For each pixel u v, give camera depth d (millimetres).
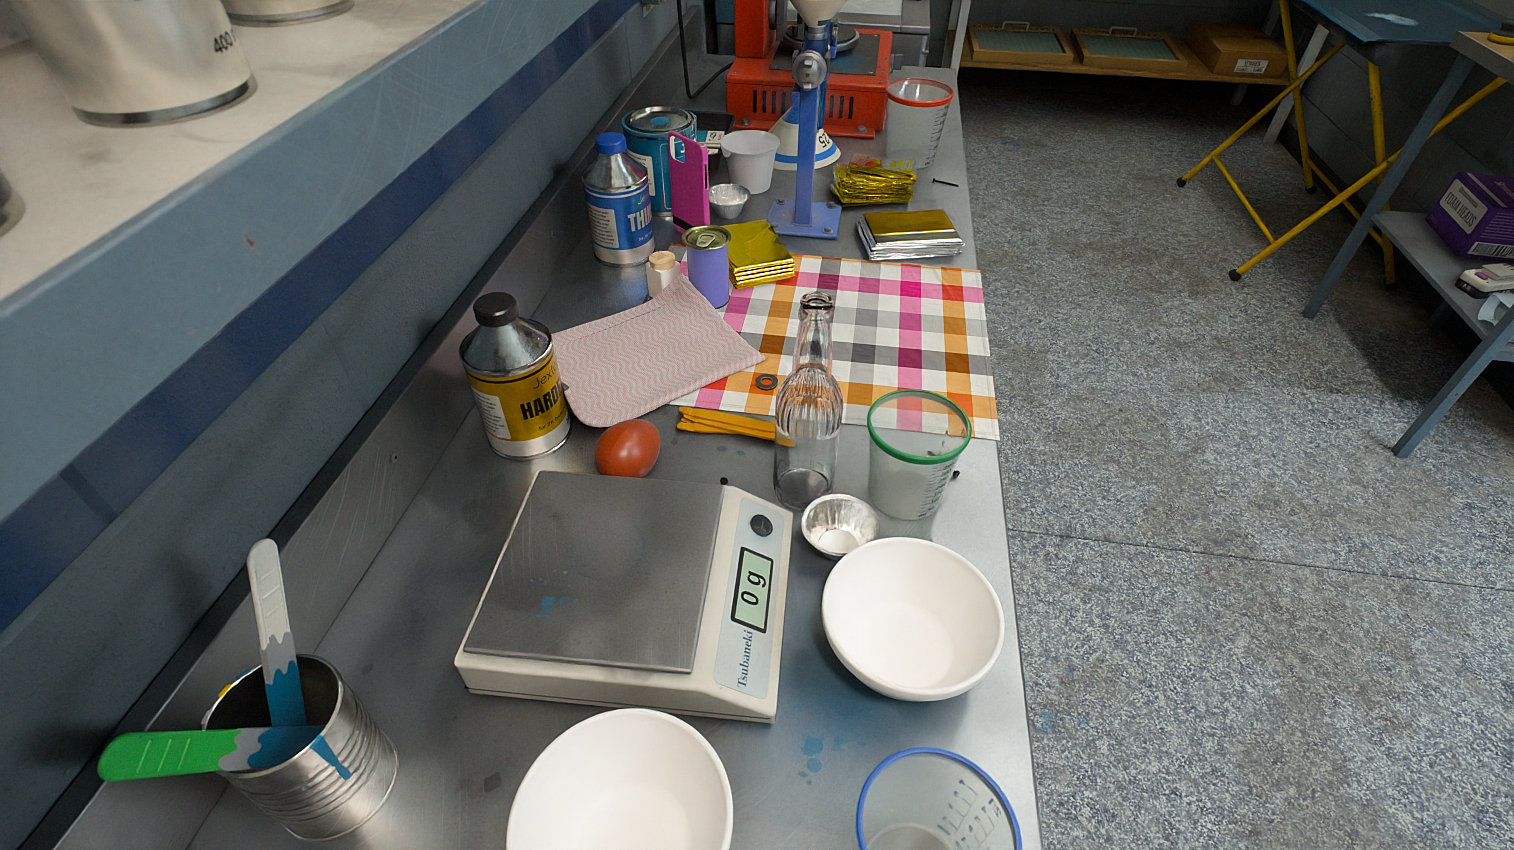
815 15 956
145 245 217
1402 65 2830
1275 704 1532
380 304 683
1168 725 1497
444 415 773
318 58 355
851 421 818
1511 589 1742
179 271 228
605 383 854
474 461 771
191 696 495
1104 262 2785
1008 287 2656
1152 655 1610
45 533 413
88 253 202
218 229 241
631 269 1042
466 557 682
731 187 1167
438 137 358
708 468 766
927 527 713
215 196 238
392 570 671
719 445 791
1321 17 2416
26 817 419
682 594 584
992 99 3984
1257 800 1394
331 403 633
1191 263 2786
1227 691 1551
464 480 751
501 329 691
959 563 612
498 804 528
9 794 409
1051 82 4062
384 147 319
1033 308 2562
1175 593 1725
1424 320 2530
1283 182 3288
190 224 230
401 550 688
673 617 569
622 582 592
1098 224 2997
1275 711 1521
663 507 648
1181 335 2456
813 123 1019
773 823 520
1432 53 2683
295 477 600
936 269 1047
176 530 495
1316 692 1551
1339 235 2949
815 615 641
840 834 515
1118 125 3740
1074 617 1677
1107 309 2562
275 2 384
